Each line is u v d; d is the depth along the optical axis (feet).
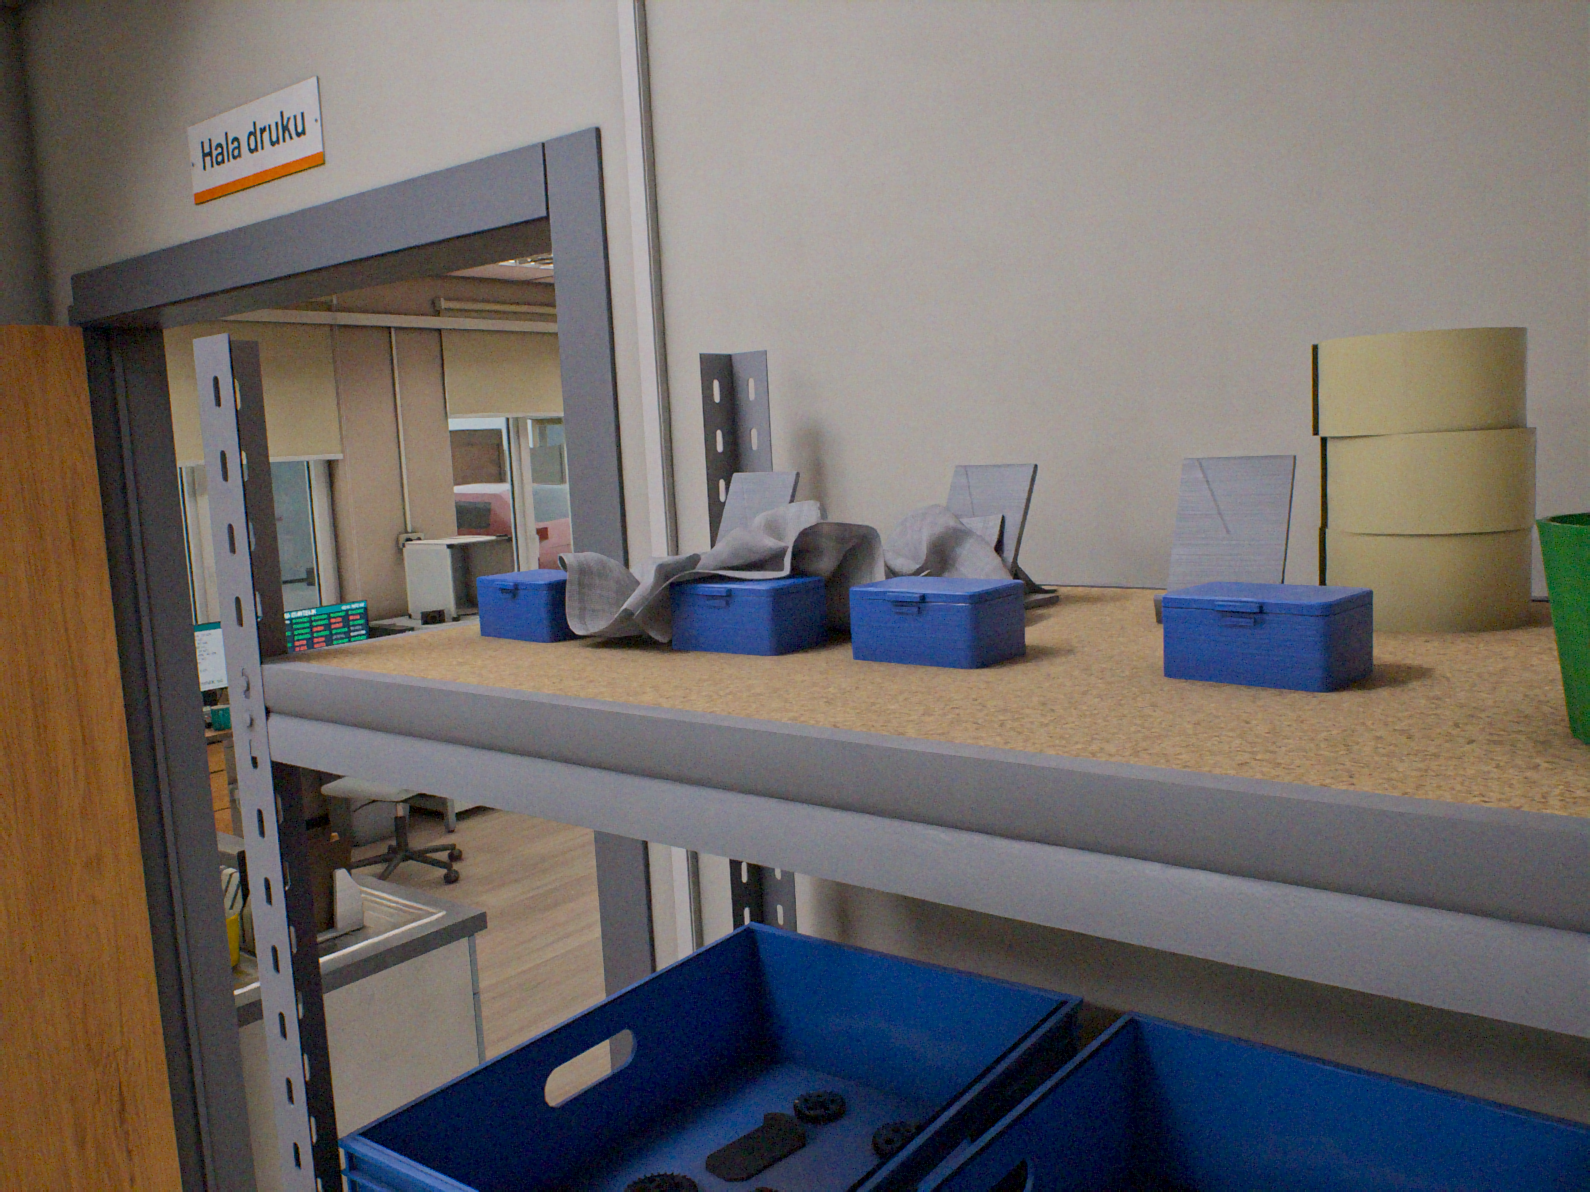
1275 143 2.710
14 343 5.868
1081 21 2.939
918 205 3.265
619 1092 3.023
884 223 3.334
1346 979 1.174
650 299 3.815
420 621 21.850
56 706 6.065
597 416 4.047
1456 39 2.477
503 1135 2.738
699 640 2.235
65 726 6.100
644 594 2.288
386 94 4.543
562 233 4.044
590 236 3.969
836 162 3.403
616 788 1.756
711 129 3.651
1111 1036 2.707
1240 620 1.703
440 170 4.376
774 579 2.238
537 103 4.075
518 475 25.029
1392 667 1.780
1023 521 2.520
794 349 3.565
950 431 3.289
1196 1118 2.713
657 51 3.739
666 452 3.880
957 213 3.199
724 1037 3.333
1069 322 3.051
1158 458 2.957
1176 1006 3.096
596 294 3.984
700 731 1.644
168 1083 6.551
